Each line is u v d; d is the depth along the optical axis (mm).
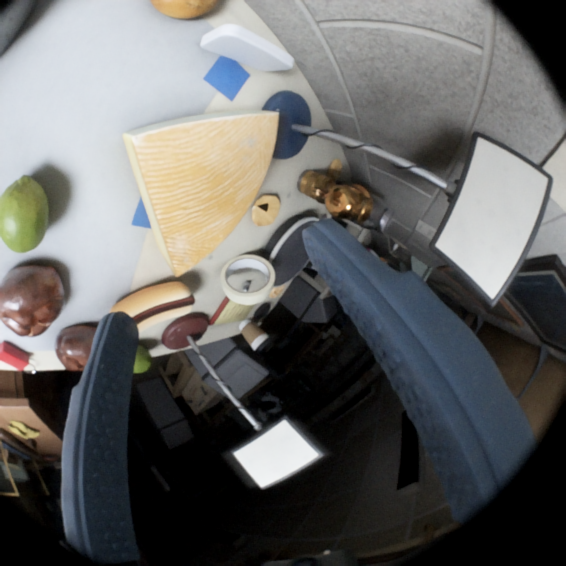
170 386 1650
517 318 218
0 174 67
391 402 1738
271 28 157
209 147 157
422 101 140
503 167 57
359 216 304
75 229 159
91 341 201
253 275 469
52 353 187
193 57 135
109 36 70
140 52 101
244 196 221
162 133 123
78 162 129
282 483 1652
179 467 3114
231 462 3164
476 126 93
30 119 69
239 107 211
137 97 132
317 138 342
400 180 391
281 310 3407
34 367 153
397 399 1662
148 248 244
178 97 158
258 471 189
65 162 119
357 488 705
